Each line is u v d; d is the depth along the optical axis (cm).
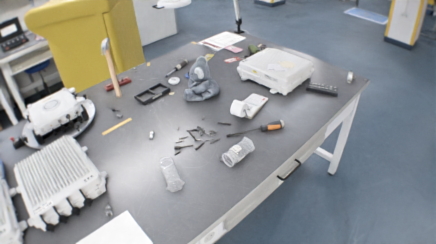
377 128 244.6
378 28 468.0
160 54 388.6
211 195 94.3
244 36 207.3
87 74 203.9
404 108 268.0
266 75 143.2
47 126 112.8
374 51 383.3
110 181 99.8
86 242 78.6
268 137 116.8
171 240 80.6
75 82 206.4
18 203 89.6
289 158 107.1
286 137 116.3
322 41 410.6
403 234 157.2
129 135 120.8
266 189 110.5
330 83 149.9
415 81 312.9
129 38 225.0
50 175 89.0
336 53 375.7
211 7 573.6
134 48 240.9
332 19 500.5
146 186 97.9
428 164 203.5
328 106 132.7
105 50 125.0
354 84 148.6
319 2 603.0
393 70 335.8
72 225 83.7
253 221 177.0
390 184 191.8
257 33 439.0
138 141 117.5
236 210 97.5
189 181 99.5
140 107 137.7
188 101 140.2
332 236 163.4
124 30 210.3
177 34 449.6
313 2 601.3
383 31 456.0
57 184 86.7
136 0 371.2
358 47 393.9
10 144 117.4
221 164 105.7
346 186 194.6
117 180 100.2
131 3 238.7
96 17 174.8
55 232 81.0
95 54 193.1
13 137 112.7
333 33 439.3
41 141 111.9
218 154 110.0
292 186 198.4
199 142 115.9
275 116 127.9
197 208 90.1
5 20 235.2
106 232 82.0
